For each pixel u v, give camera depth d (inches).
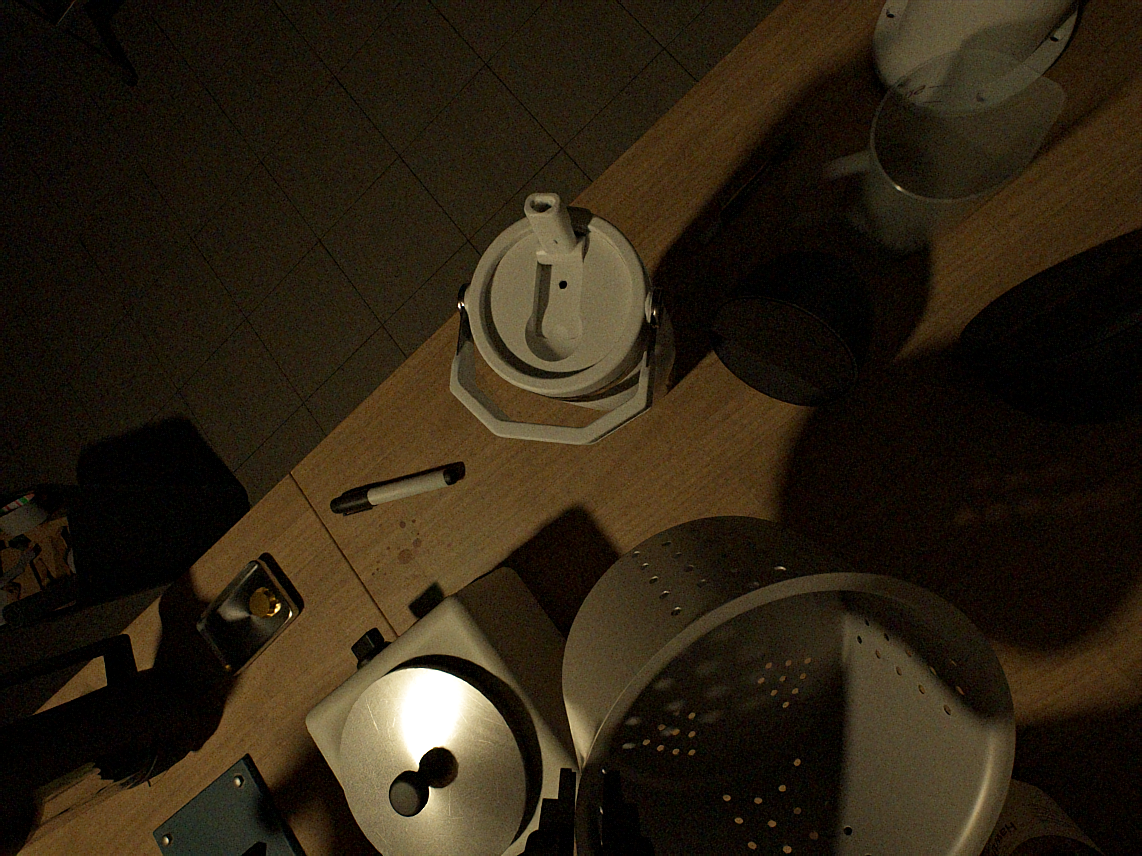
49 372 75.54
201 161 69.39
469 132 59.74
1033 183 16.57
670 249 19.35
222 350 67.97
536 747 15.22
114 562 49.95
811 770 13.19
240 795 23.29
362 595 22.31
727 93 18.95
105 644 22.15
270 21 67.02
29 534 48.89
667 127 19.46
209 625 24.10
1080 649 16.04
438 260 60.39
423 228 60.96
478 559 21.01
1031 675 16.33
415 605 21.67
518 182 58.13
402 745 15.51
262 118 67.06
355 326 62.98
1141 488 15.76
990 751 10.03
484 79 59.41
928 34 15.64
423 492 21.19
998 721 9.82
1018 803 14.17
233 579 23.34
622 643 9.86
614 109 55.57
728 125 18.92
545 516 20.35
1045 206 16.48
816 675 13.74
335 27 64.53
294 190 65.61
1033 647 16.33
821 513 17.90
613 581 11.57
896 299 17.45
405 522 21.86
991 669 9.53
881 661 12.50
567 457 20.18
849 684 13.44
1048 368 13.27
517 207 58.10
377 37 63.03
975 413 16.83
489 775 14.89
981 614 16.68
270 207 66.47
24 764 18.08
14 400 77.12
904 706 11.88
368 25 63.36
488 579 18.14
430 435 21.64
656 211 19.51
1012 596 16.49
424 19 61.48
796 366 16.00
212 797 23.66
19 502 49.84
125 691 21.78
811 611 13.36
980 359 14.76
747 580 9.39
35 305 76.45
